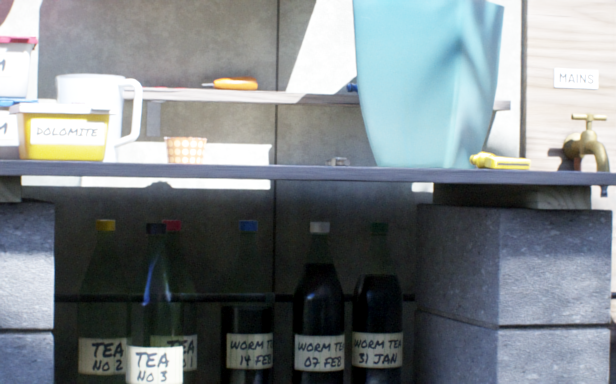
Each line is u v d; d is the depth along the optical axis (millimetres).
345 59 2664
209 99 2534
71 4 2537
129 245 2567
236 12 2612
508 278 2231
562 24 2751
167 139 2469
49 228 2055
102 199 2554
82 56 2543
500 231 2229
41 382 2054
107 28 2554
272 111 2630
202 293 2601
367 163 2676
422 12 2367
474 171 2166
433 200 2659
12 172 1995
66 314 2540
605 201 2774
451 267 2427
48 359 2057
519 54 2750
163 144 2581
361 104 2433
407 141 2406
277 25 2631
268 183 2629
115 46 2557
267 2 2626
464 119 2399
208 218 2602
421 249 2572
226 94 2541
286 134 2637
